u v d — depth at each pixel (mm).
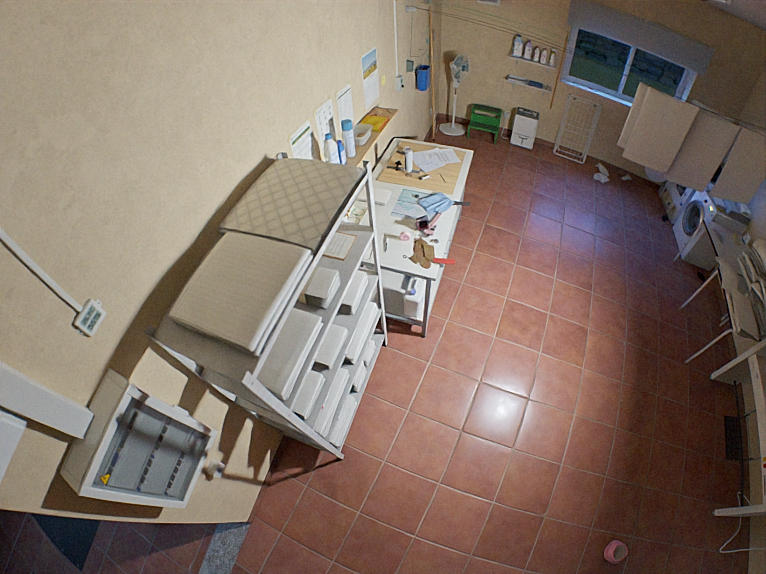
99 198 678
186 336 980
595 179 3954
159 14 604
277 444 2218
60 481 617
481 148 4317
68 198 582
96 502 749
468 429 2346
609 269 3092
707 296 2823
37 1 302
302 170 1346
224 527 1944
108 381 794
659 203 3710
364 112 2242
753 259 1971
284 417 1184
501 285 3039
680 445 2019
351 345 2021
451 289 3039
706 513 1632
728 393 2176
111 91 590
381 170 2679
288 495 2112
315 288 1409
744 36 1707
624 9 2331
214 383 1263
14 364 494
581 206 3634
